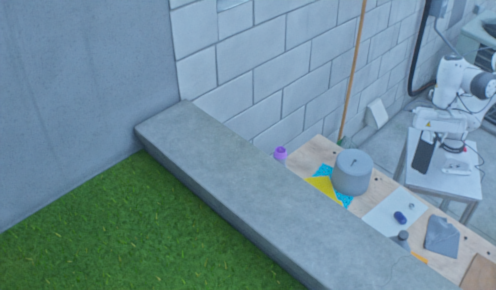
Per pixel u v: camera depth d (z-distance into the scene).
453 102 1.336
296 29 1.920
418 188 1.871
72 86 1.257
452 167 1.905
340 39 2.244
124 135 1.519
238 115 1.940
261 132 2.155
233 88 1.816
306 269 1.082
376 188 1.801
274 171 1.347
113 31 1.265
